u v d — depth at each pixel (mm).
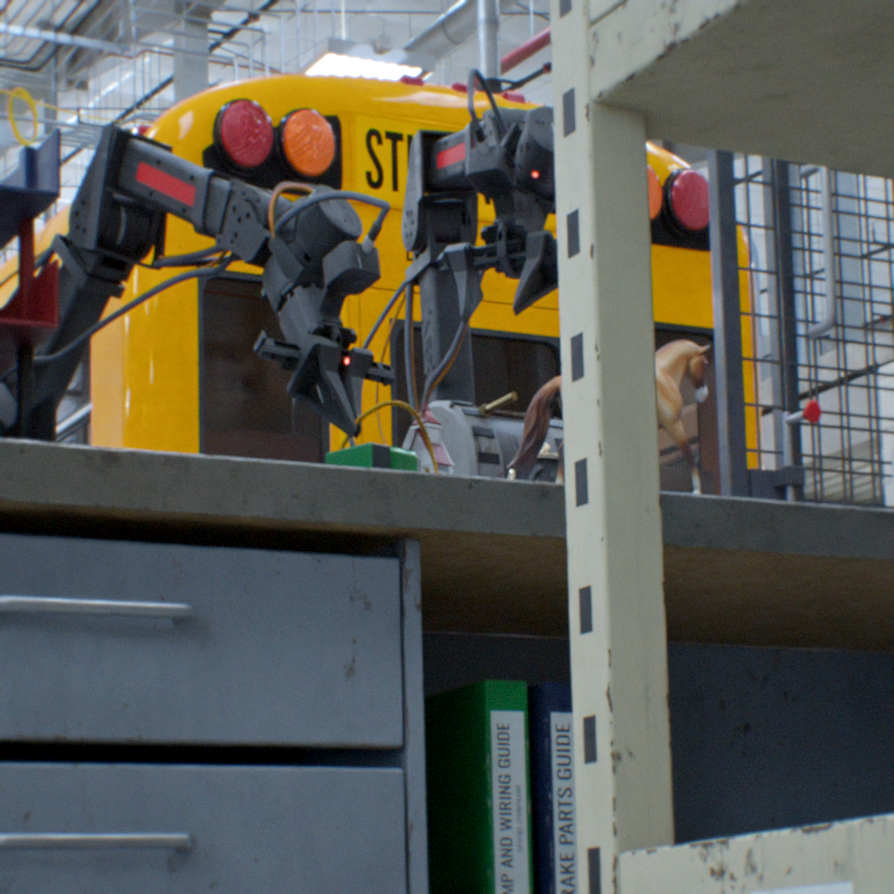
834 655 3190
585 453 1145
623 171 1164
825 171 3204
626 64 1133
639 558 1135
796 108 1178
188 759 2457
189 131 7653
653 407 1152
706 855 1041
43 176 2281
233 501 2187
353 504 2245
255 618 2229
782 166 3280
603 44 1153
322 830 2229
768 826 3098
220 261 2695
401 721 2286
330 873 2227
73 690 2134
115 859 2130
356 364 2441
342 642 2268
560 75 1184
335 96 7921
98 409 7740
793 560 2555
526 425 2516
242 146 7653
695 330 8473
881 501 3233
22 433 2262
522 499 2334
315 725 2242
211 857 2173
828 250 3187
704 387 2581
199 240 7599
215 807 2182
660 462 13033
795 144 1228
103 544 2168
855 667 3203
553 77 1190
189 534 2294
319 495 2230
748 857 1013
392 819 2265
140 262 2714
